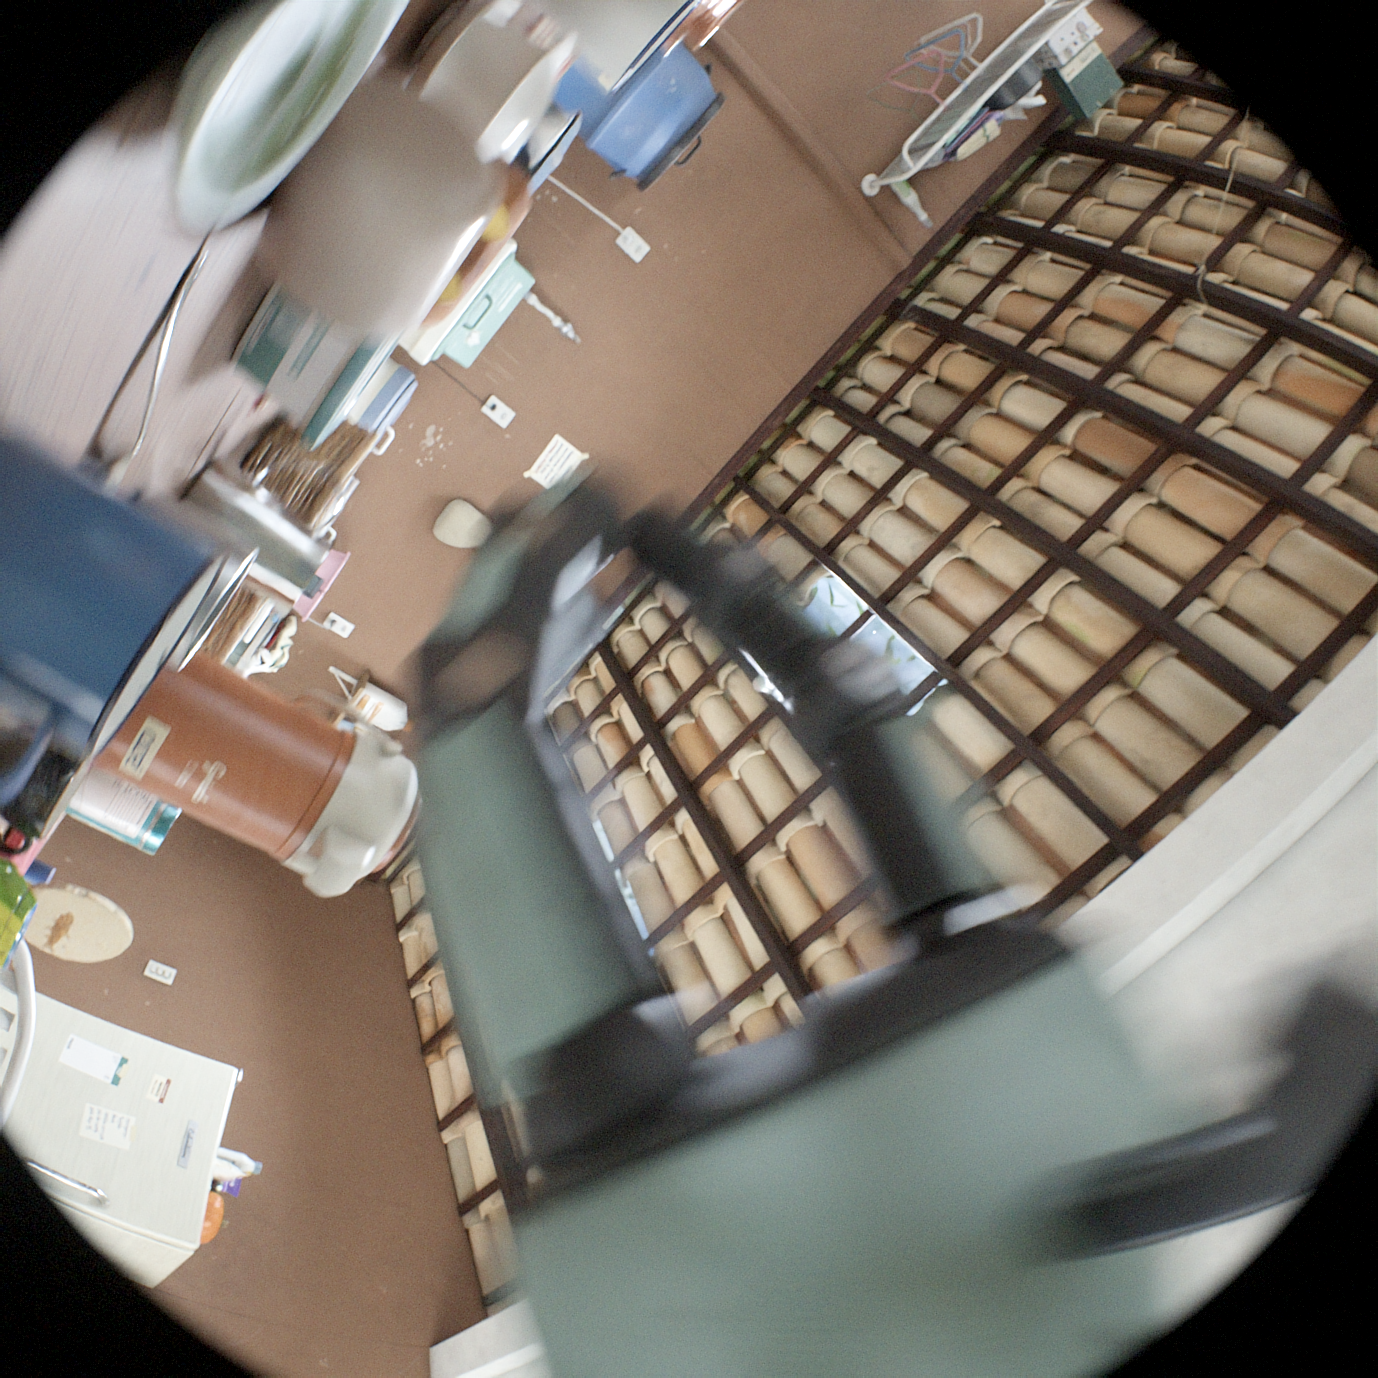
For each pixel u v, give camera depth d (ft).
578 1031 0.264
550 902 0.288
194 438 1.371
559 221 8.396
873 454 9.645
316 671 10.676
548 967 0.272
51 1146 4.988
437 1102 10.608
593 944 0.280
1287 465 6.194
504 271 7.261
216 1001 9.281
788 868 8.385
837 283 9.440
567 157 8.045
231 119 0.561
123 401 0.888
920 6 7.774
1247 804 4.721
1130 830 6.082
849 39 7.888
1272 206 6.821
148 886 9.762
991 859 0.424
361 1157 9.090
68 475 0.602
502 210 1.867
